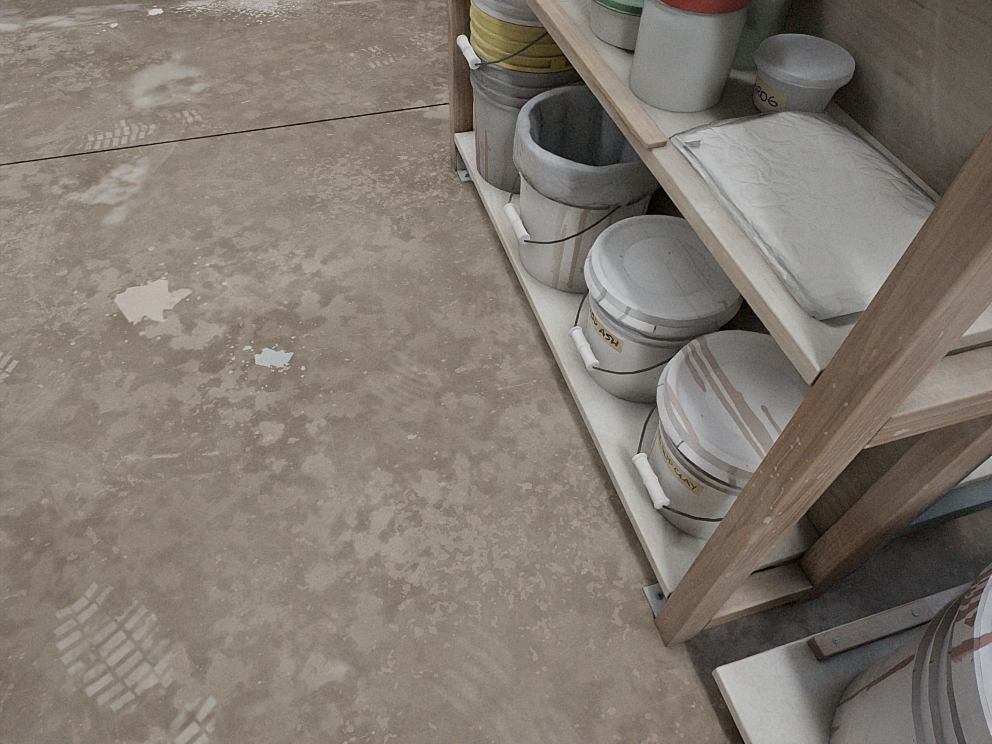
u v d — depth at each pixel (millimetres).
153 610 819
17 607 817
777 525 549
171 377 1039
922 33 542
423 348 1088
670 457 738
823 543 751
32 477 926
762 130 586
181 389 1025
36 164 1363
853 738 613
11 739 730
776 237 500
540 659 795
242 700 760
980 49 500
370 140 1446
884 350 379
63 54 1637
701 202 541
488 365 1070
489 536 890
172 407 1004
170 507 904
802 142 565
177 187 1329
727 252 507
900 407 442
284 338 1093
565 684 779
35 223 1251
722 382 713
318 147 1425
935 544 899
